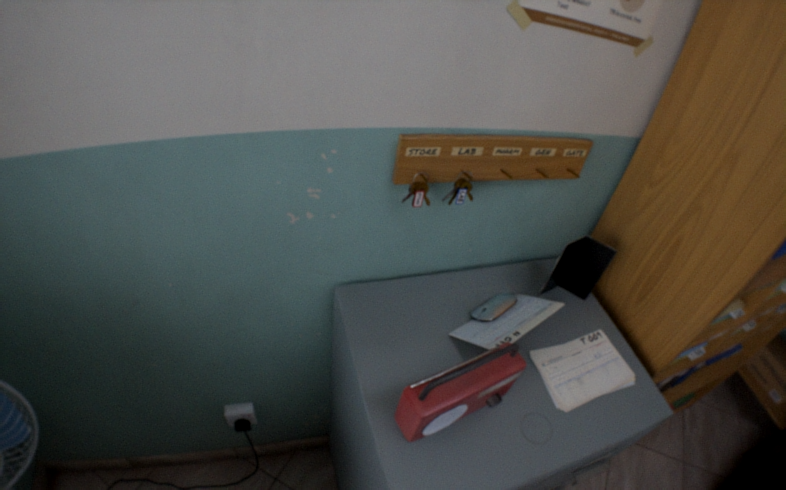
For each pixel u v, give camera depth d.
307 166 0.622
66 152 0.477
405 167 0.654
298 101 0.544
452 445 0.592
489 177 0.719
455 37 0.537
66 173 0.497
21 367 0.736
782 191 0.485
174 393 0.960
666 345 0.735
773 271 0.659
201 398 1.009
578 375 0.706
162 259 0.660
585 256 0.811
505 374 0.579
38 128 0.439
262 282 0.768
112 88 0.445
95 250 0.602
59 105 0.431
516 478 0.557
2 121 0.411
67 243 0.574
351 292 0.802
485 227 0.836
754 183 0.532
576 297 0.871
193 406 1.029
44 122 0.437
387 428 0.602
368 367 0.681
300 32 0.477
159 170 0.548
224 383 0.983
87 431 0.999
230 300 0.778
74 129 0.461
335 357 0.917
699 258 0.653
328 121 0.579
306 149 0.601
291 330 0.898
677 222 0.697
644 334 0.794
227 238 0.672
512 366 0.589
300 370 1.028
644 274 0.789
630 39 0.601
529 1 0.519
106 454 1.133
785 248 0.682
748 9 0.478
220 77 0.486
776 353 1.539
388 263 0.830
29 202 0.502
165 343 0.814
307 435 1.358
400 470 0.553
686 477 1.430
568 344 0.759
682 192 0.679
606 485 1.408
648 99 0.709
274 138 0.572
